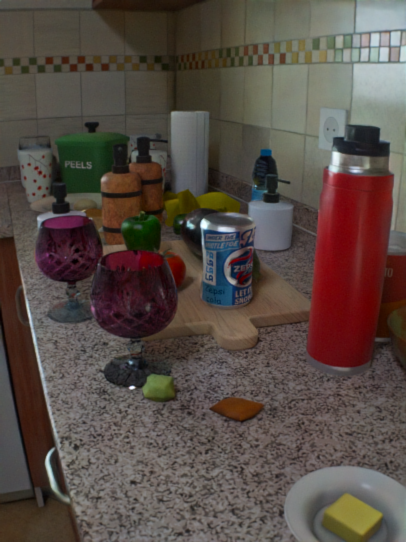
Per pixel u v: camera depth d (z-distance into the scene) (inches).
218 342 24.30
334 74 37.49
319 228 20.82
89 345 24.21
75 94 64.98
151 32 65.75
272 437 17.97
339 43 36.23
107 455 16.91
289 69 43.08
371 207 19.17
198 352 23.77
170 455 17.01
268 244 37.79
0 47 59.31
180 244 36.94
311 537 12.75
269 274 31.43
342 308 20.75
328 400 20.12
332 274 20.54
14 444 53.27
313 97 40.53
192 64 62.98
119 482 15.70
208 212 32.81
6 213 48.71
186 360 23.07
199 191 53.32
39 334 25.13
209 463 16.66
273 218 37.07
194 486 15.62
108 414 19.13
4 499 58.47
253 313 26.14
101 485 15.53
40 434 54.47
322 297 21.21
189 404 19.87
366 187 18.95
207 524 14.12
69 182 56.55
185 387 21.01
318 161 41.31
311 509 14.13
